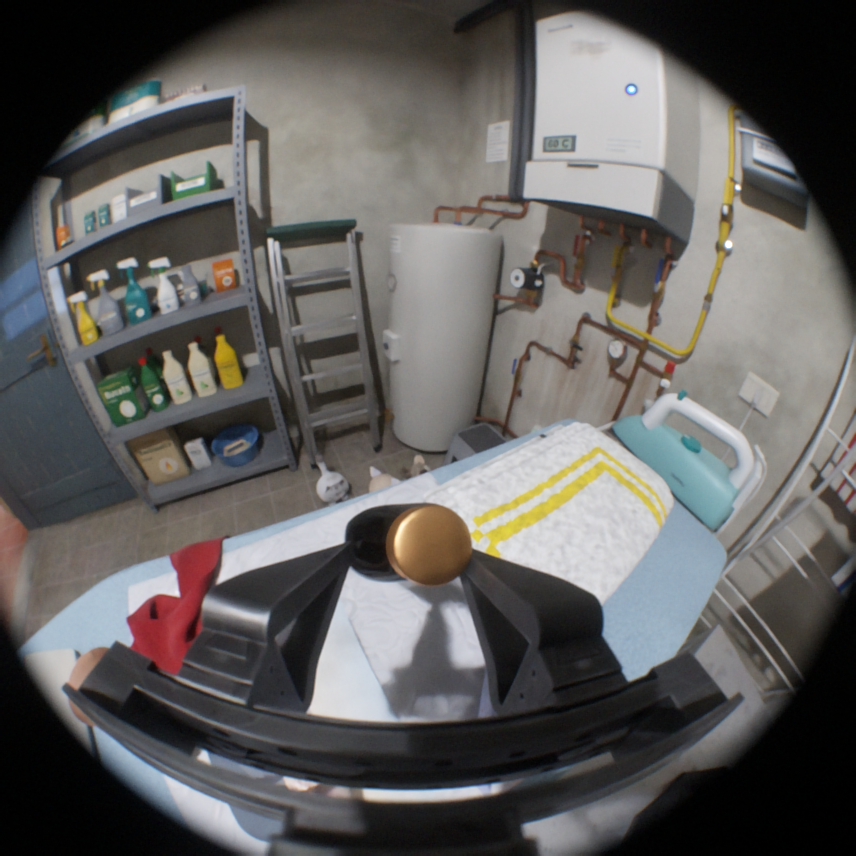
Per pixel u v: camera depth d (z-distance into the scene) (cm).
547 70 40.0
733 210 36.1
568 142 51.1
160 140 55.9
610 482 33.2
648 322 78.0
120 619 19.1
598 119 40.4
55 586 70.9
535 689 5.4
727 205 35.8
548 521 28.9
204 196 68.5
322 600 10.2
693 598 23.9
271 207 103.2
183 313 88.8
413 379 141.2
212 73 45.2
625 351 85.7
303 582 7.9
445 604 26.7
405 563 10.4
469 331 125.8
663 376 74.6
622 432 48.8
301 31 45.9
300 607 7.6
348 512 34.9
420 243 102.9
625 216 52.3
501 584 8.3
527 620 6.5
